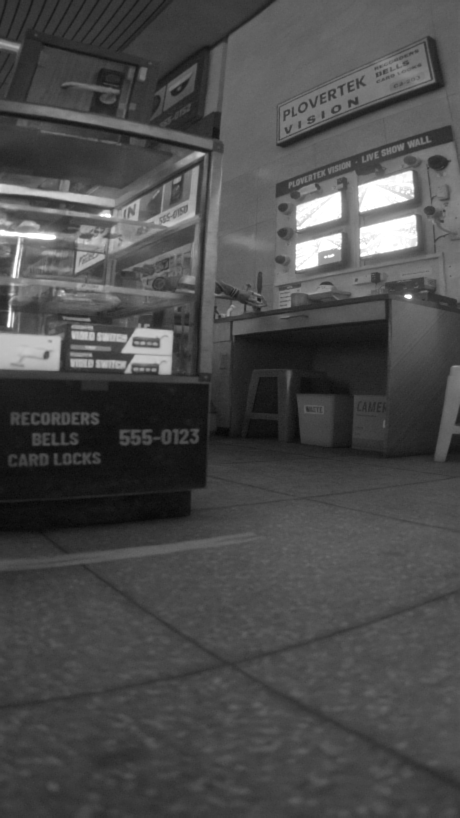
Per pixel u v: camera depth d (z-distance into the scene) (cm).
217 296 355.1
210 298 103.3
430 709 34.4
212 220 102.5
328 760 28.1
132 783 25.0
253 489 138.2
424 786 24.7
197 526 97.7
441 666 42.1
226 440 278.9
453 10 228.8
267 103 370.0
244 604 59.7
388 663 43.6
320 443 257.0
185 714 34.5
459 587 64.1
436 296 235.6
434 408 230.5
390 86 265.6
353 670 42.5
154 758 28.0
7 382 83.5
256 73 381.5
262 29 374.5
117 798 23.5
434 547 83.9
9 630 47.6
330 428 251.2
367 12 279.0
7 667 39.5
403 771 26.3
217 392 305.7
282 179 357.3
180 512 105.3
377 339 286.0
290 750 29.5
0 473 83.3
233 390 298.5
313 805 23.4
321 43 317.1
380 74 270.2
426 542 87.2
